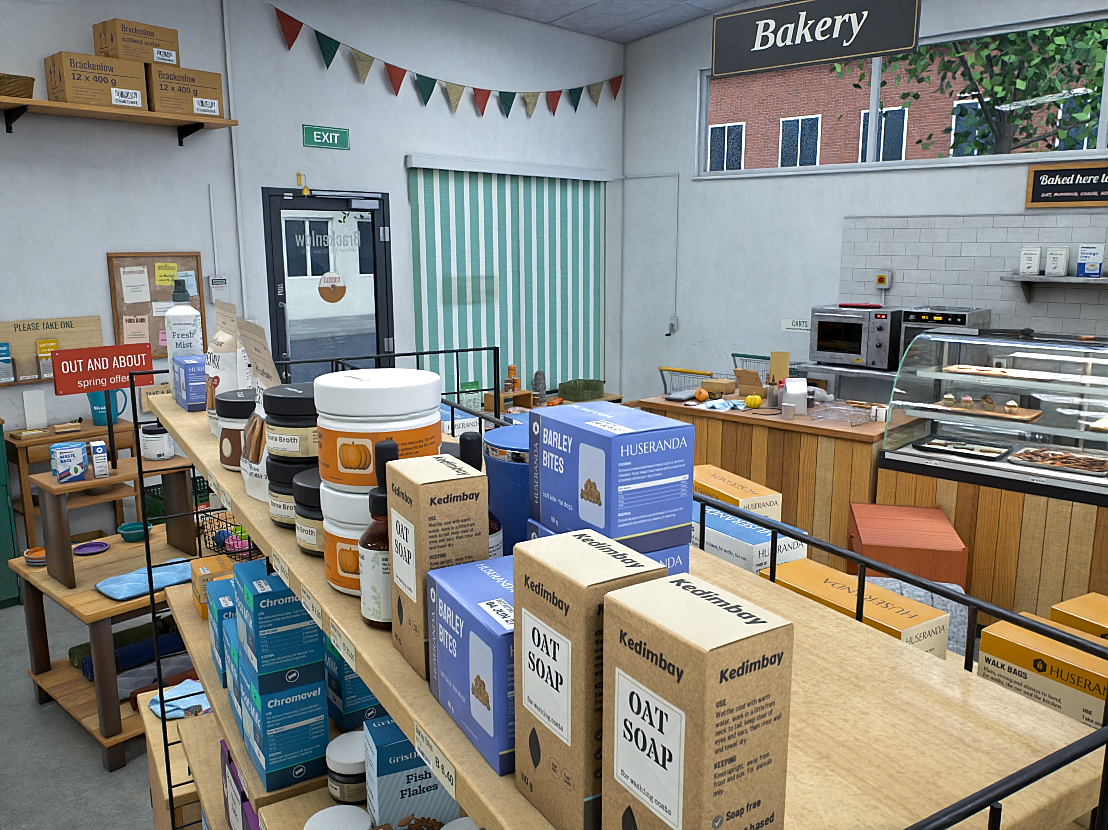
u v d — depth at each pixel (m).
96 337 5.011
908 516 3.970
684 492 0.502
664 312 8.198
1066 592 3.807
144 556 3.495
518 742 0.392
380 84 6.203
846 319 6.405
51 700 3.573
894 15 3.525
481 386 7.249
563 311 7.878
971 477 4.001
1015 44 8.704
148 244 5.170
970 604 0.515
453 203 6.799
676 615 0.306
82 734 3.334
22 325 4.727
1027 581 3.907
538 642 0.365
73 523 5.058
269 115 5.623
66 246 4.848
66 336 4.895
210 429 1.147
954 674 0.502
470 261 6.998
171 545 3.609
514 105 7.166
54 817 2.856
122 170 5.013
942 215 6.423
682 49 7.679
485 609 0.421
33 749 3.236
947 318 5.947
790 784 0.401
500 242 7.211
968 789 0.398
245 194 5.571
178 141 5.221
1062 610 0.701
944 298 6.498
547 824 0.374
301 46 5.725
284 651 0.902
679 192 7.905
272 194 5.706
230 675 1.048
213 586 1.181
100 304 5.016
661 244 8.113
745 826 0.302
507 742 0.405
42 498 3.224
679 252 7.994
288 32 5.599
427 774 0.804
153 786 1.865
